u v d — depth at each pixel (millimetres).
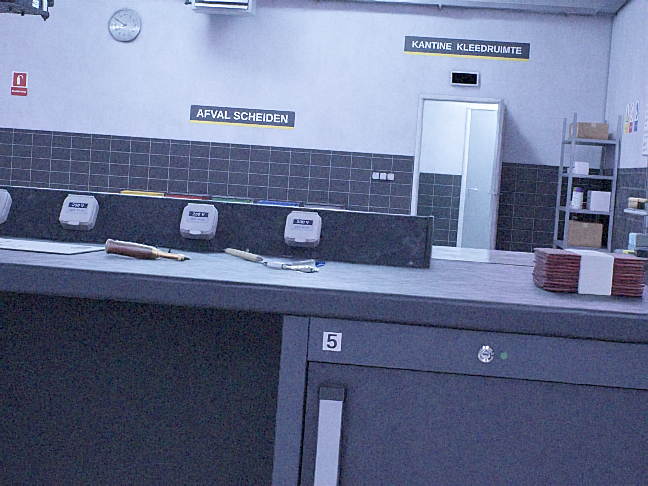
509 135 15384
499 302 2094
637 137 12430
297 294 2120
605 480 2109
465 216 17223
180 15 15704
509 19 15315
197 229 2770
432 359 2116
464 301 2096
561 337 2094
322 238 2781
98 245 2706
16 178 16002
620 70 14133
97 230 2814
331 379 2146
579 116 15291
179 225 2815
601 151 14880
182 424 2818
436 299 2100
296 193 15664
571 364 2094
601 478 2110
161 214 2834
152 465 2830
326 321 2130
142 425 2827
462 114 17160
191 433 2817
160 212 2837
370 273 2477
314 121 15606
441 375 2127
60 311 2833
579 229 13831
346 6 15499
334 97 15568
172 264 2366
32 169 15976
